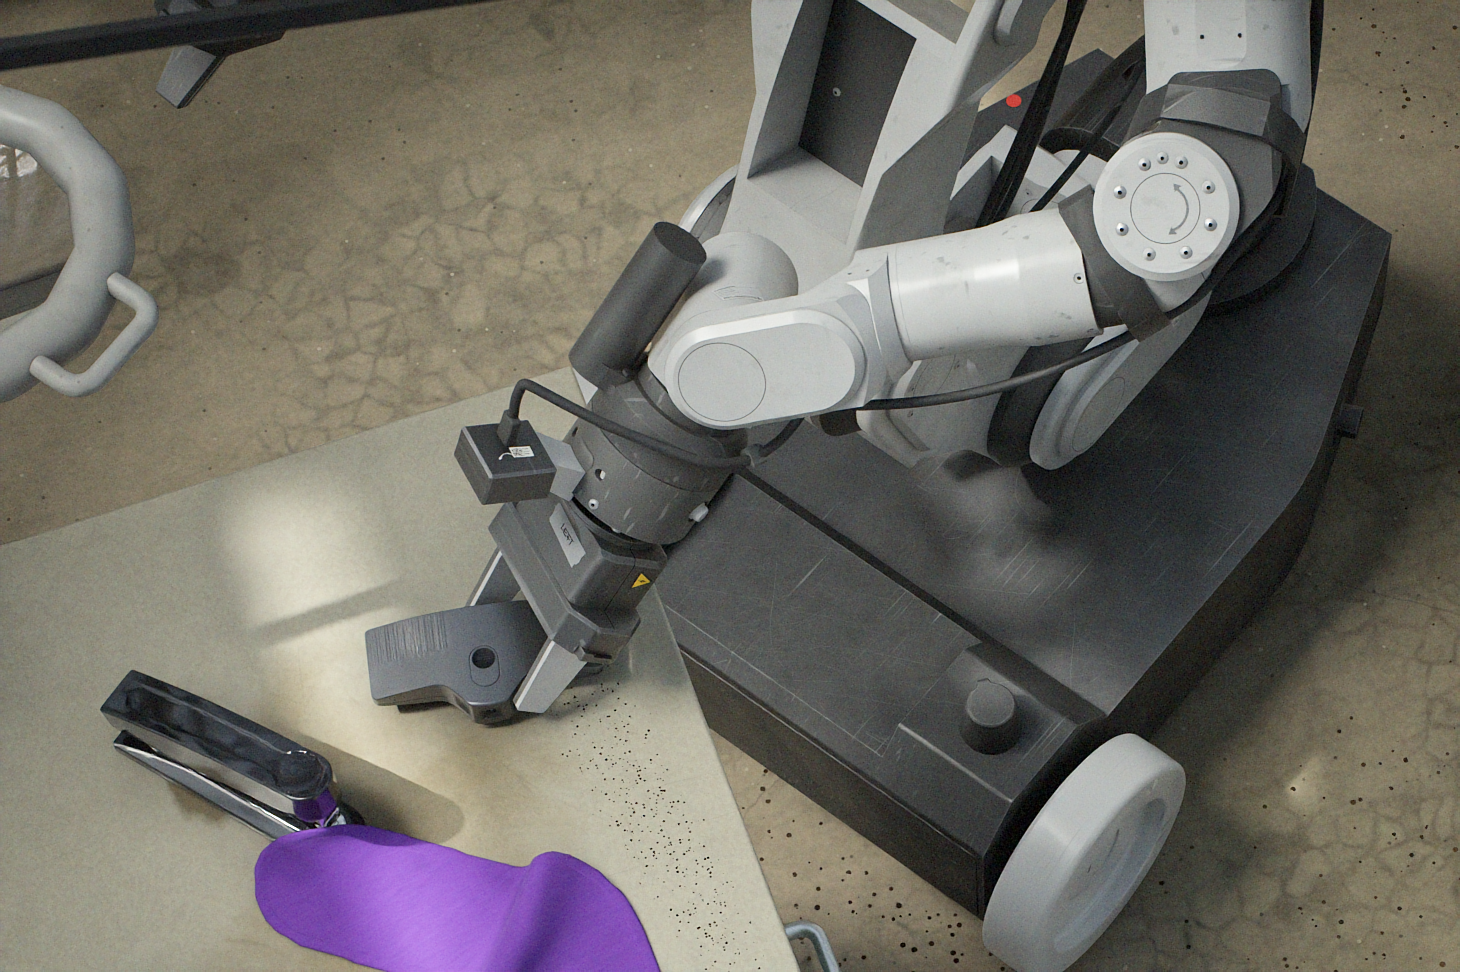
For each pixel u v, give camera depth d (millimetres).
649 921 2461
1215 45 2261
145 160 3636
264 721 2517
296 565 2559
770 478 3303
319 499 2577
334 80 3666
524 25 3686
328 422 3528
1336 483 3490
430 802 2494
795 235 2792
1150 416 3320
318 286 3582
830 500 3294
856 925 3337
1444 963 3315
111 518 2574
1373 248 3379
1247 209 2273
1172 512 3285
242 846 2484
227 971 2452
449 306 3572
